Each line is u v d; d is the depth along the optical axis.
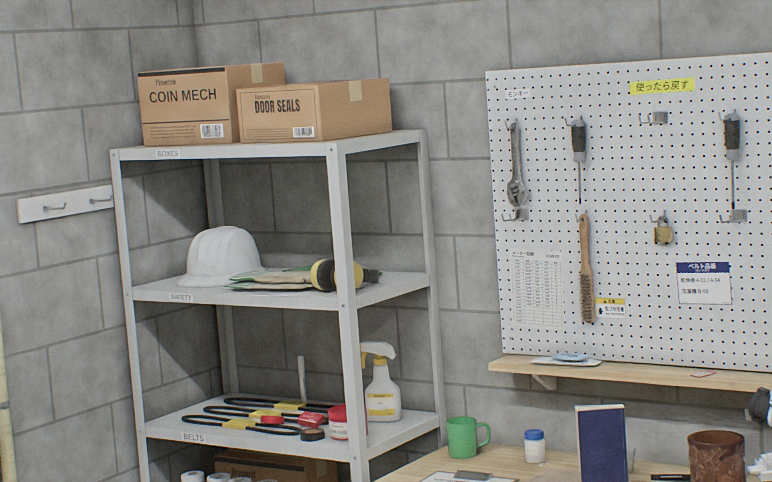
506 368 3.558
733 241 3.272
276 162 4.030
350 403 3.494
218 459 4.051
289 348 4.102
